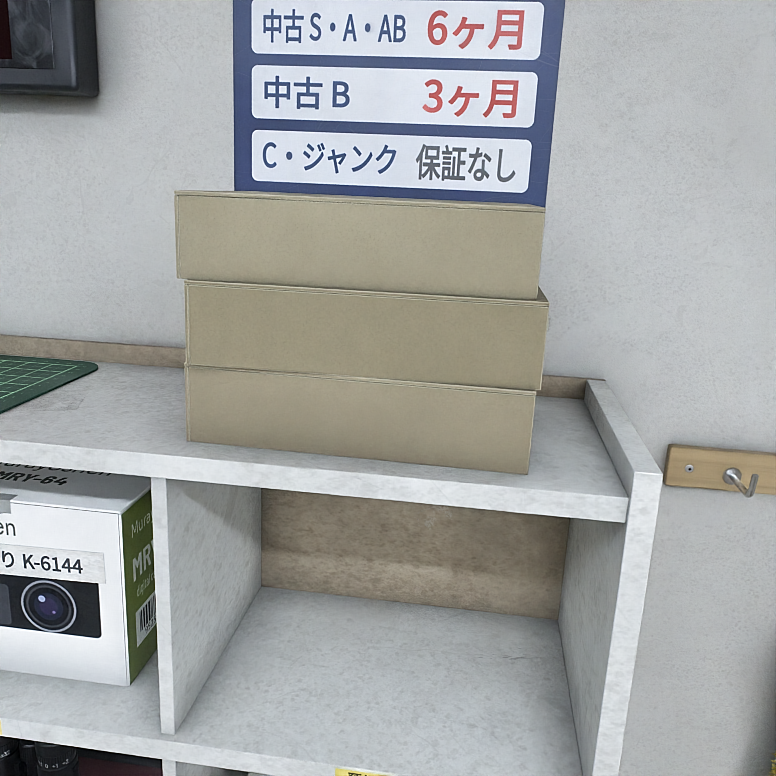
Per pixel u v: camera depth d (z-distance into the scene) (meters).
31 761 0.754
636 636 0.498
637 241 0.676
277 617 0.752
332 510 0.775
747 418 0.702
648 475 0.469
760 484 0.704
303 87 0.682
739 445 0.710
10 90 0.683
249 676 0.660
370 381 0.512
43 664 0.646
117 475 0.670
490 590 0.773
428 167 0.684
